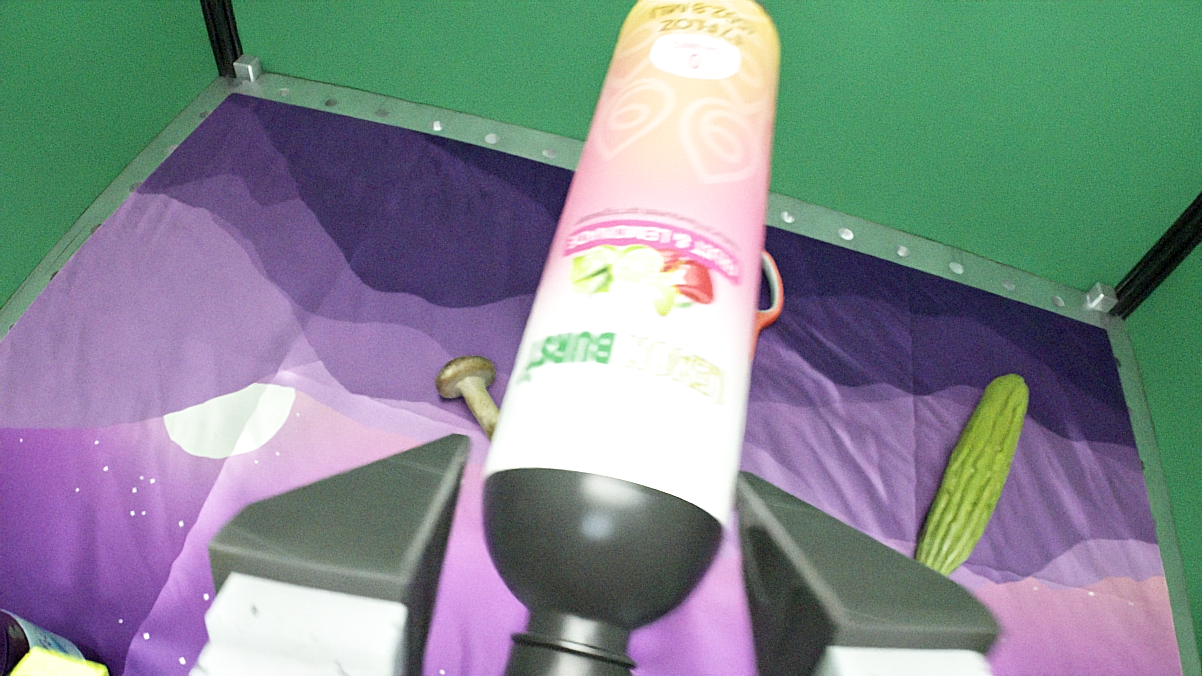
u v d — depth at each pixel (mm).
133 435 372
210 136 535
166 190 492
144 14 466
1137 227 492
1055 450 450
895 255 548
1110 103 424
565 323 143
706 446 133
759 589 116
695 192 157
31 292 421
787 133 525
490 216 514
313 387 409
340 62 571
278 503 92
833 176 544
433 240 492
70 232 457
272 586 79
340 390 411
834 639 85
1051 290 553
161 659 301
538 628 127
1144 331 513
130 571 326
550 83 543
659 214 152
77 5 397
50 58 390
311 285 455
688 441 130
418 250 485
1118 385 496
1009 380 444
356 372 420
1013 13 401
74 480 349
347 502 97
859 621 84
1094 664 357
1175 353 468
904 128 493
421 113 581
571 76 533
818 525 117
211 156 520
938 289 530
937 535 372
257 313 436
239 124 547
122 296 429
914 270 539
